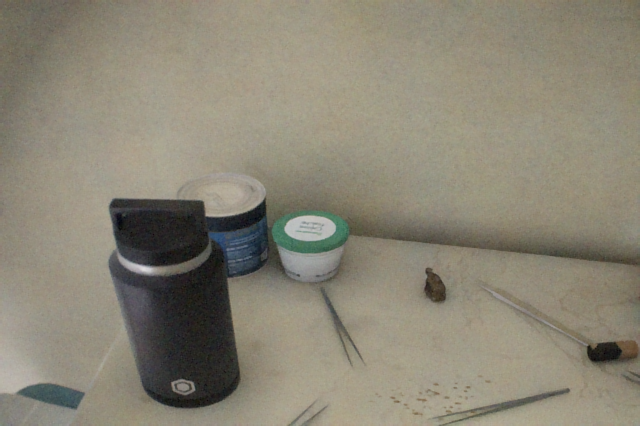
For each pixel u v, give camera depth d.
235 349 0.867
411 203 1.070
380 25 0.877
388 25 0.876
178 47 0.921
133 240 0.719
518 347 0.967
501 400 0.909
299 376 0.918
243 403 0.886
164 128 1.014
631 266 1.083
